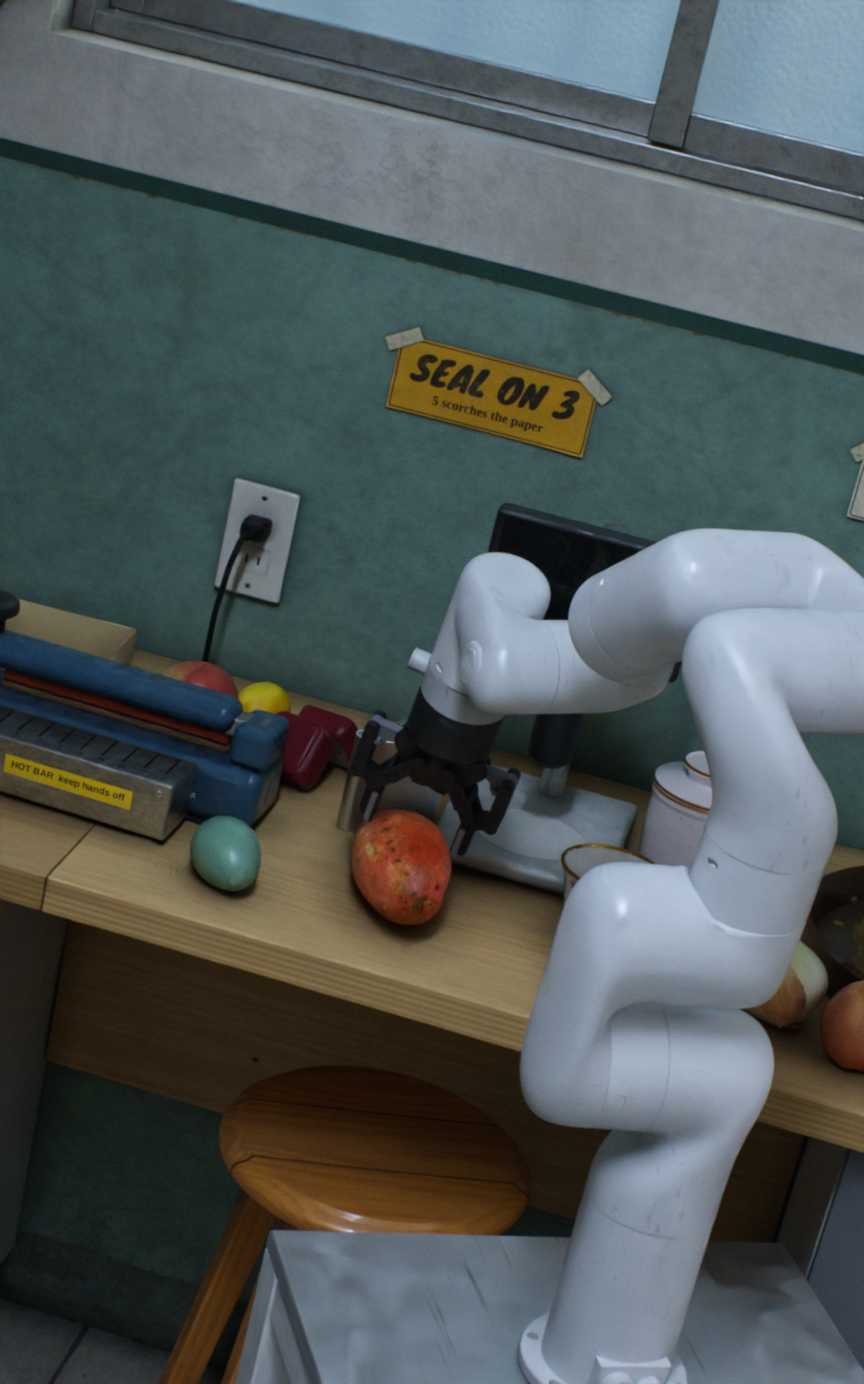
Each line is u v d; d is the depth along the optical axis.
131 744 2.284
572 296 2.439
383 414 2.520
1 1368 2.870
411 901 2.129
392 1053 2.728
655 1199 1.776
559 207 2.414
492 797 2.431
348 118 2.430
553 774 2.457
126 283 2.533
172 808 2.235
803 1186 2.526
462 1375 1.849
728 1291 2.020
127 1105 2.858
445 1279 1.956
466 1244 2.006
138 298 2.536
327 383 2.522
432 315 2.476
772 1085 2.068
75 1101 2.872
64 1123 2.885
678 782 2.373
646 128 2.474
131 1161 2.882
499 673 1.965
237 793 2.275
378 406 2.519
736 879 1.673
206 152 2.471
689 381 2.442
